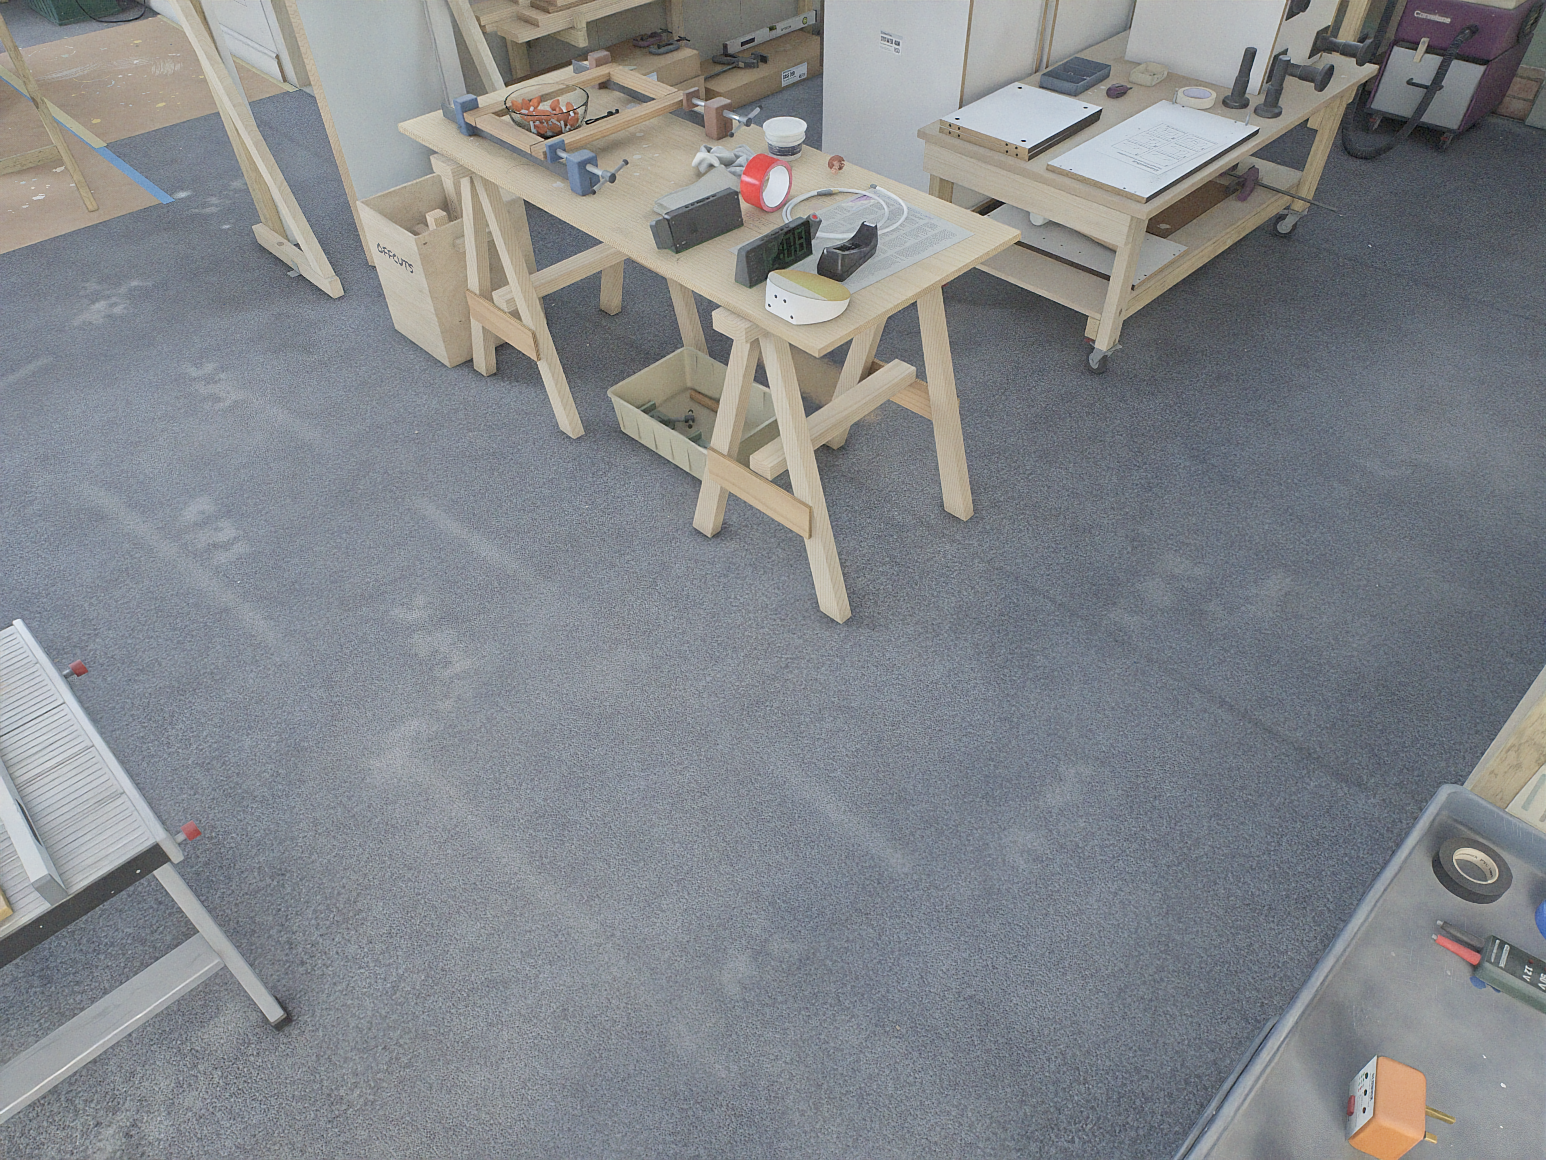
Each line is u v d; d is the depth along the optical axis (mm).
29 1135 1709
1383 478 2776
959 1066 1749
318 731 2259
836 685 2320
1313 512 2689
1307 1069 1013
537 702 2303
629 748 2211
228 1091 1746
